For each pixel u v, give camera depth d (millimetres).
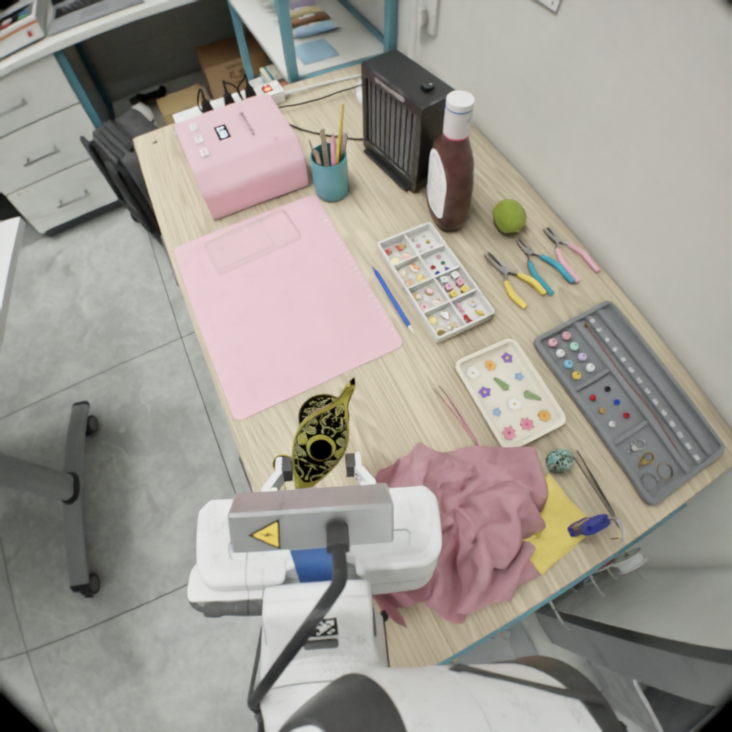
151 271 1699
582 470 608
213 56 1697
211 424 1428
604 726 196
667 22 462
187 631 1163
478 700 188
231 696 1092
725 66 424
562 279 753
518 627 1152
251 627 1171
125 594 1203
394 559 318
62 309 1630
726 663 461
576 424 641
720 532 729
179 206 837
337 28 1151
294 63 993
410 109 695
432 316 717
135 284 1673
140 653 1134
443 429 641
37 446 1395
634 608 821
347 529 228
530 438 617
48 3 1328
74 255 1744
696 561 819
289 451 629
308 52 1090
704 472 605
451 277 745
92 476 1354
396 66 719
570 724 192
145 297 1646
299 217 817
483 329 712
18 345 1564
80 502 1211
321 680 242
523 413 647
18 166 1435
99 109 1700
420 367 684
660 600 783
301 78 1048
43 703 1049
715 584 699
